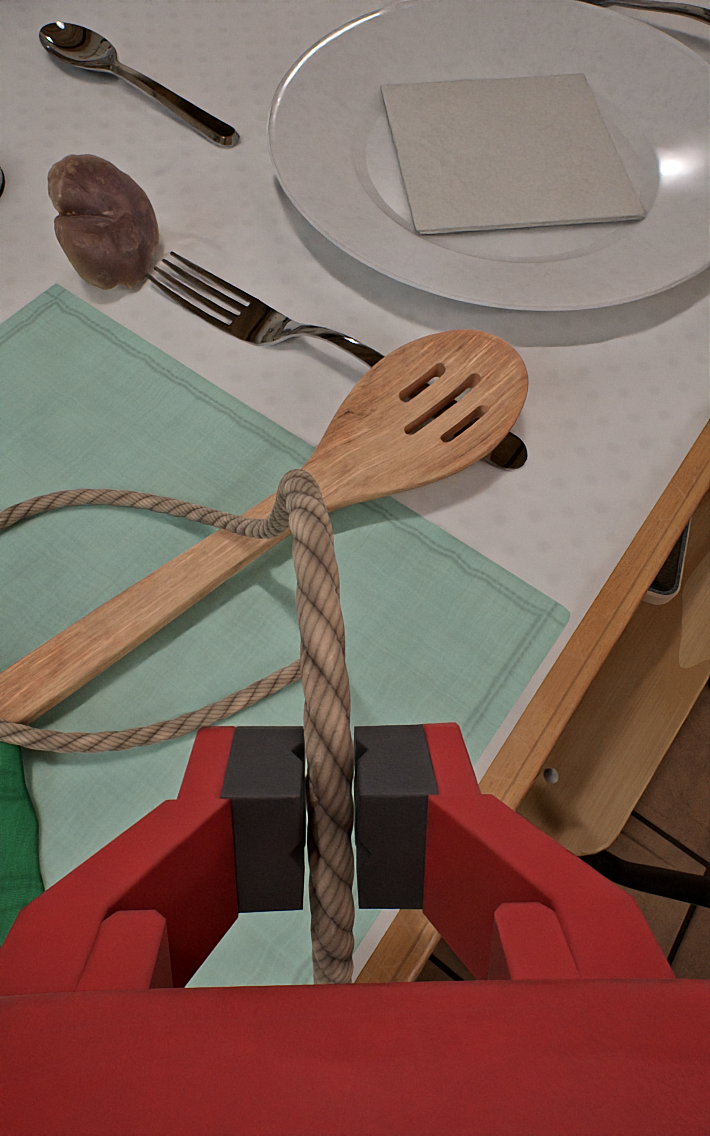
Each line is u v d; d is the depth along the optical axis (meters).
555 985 0.051
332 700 0.090
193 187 0.364
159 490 0.281
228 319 0.323
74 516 0.274
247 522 0.227
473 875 0.077
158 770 0.232
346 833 0.094
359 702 0.245
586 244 0.346
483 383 0.283
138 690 0.244
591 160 0.364
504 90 0.387
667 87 0.389
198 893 0.078
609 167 0.362
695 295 0.342
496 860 0.073
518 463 0.291
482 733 0.242
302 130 0.362
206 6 0.437
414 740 0.092
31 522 0.272
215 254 0.343
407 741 0.092
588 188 0.354
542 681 0.252
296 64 0.380
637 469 0.295
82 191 0.303
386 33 0.402
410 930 0.215
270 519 0.189
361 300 0.332
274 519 0.183
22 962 0.060
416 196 0.348
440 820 0.080
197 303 0.328
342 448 0.269
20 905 0.212
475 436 0.273
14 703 0.228
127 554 0.267
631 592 0.269
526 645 0.257
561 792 0.511
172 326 0.321
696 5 0.449
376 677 0.249
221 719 0.238
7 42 0.409
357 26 0.398
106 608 0.241
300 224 0.354
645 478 0.293
